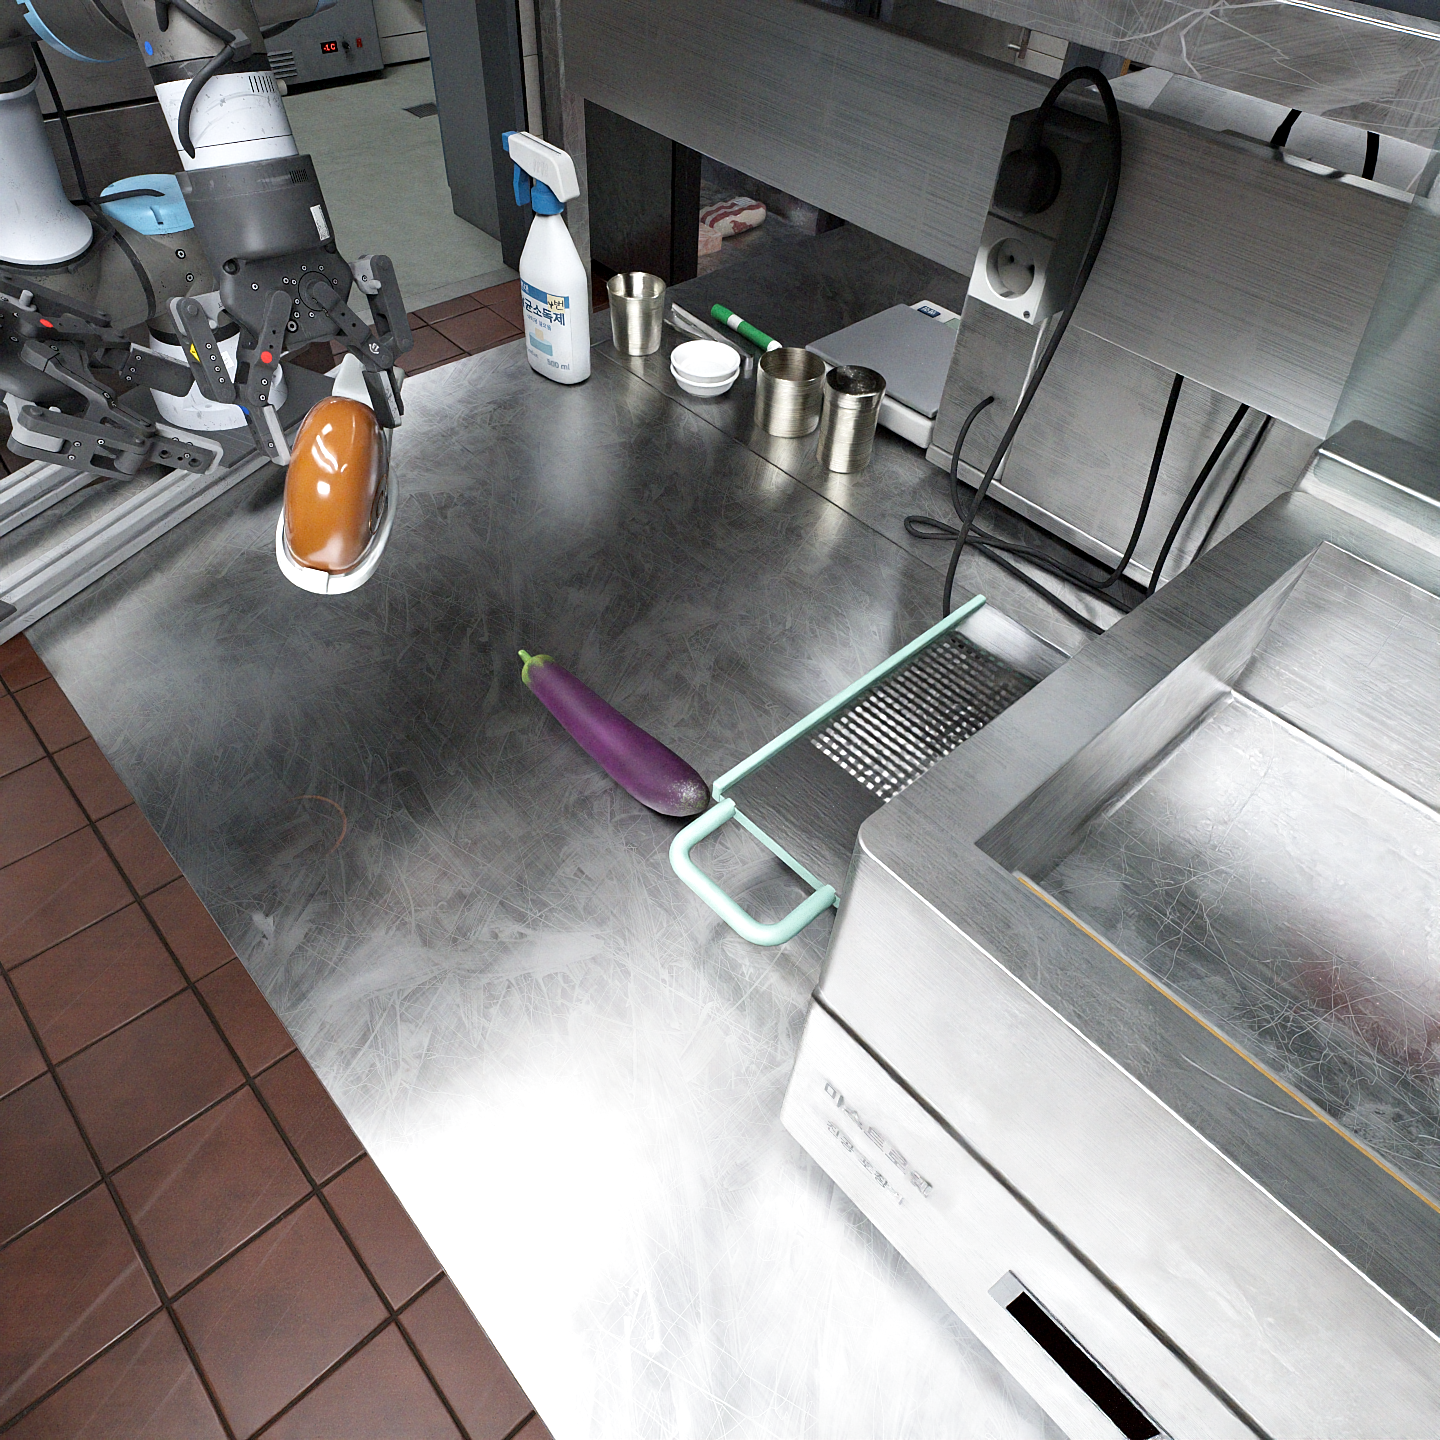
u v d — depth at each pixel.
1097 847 0.527
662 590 0.950
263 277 0.597
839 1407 0.523
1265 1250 0.315
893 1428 0.519
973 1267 0.486
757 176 0.911
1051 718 0.429
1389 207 0.576
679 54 0.911
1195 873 0.519
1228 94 0.778
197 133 0.547
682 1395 0.523
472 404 1.149
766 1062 0.645
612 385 1.195
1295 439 0.794
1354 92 0.410
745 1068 0.642
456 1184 0.585
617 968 0.684
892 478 1.097
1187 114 0.789
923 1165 0.473
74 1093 1.438
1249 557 0.514
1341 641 0.547
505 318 3.048
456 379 1.184
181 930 1.618
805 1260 0.569
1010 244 0.726
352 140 3.935
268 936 0.685
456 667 0.867
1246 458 0.832
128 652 0.857
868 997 0.433
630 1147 0.605
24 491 0.951
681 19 0.890
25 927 1.606
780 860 0.751
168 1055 1.482
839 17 0.775
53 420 0.513
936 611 0.952
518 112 2.877
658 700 0.854
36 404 0.537
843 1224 0.583
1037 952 0.352
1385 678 0.539
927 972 0.386
